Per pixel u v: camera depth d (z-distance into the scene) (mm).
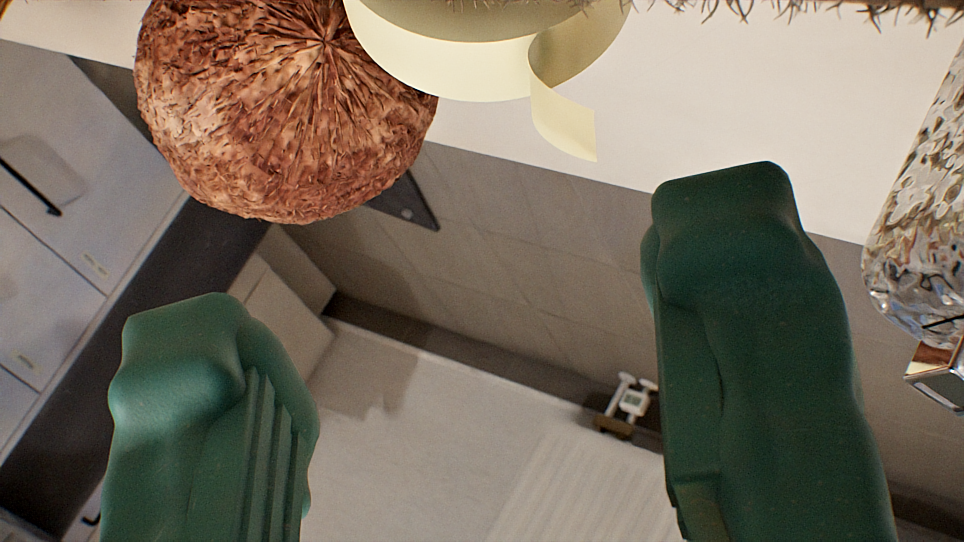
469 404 2938
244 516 135
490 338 2961
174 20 273
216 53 266
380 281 3003
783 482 116
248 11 261
